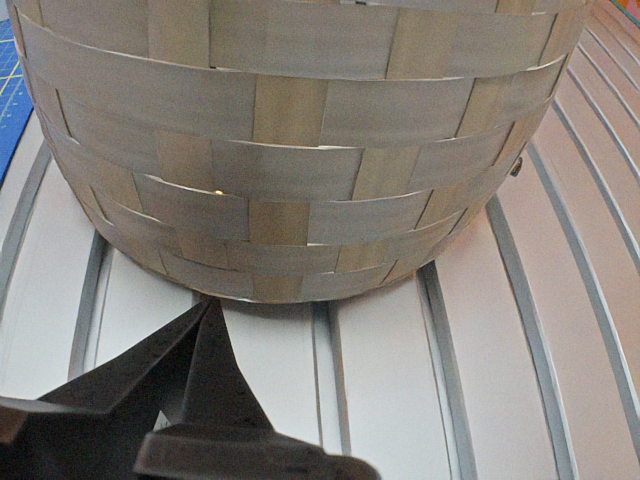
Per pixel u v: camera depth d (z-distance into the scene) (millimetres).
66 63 89
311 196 109
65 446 57
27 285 161
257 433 62
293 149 96
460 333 174
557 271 199
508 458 145
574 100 295
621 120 294
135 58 80
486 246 202
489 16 80
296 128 92
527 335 190
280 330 166
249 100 87
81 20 77
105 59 83
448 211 136
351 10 73
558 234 213
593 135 272
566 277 197
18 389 136
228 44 77
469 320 178
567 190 233
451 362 169
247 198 109
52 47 88
